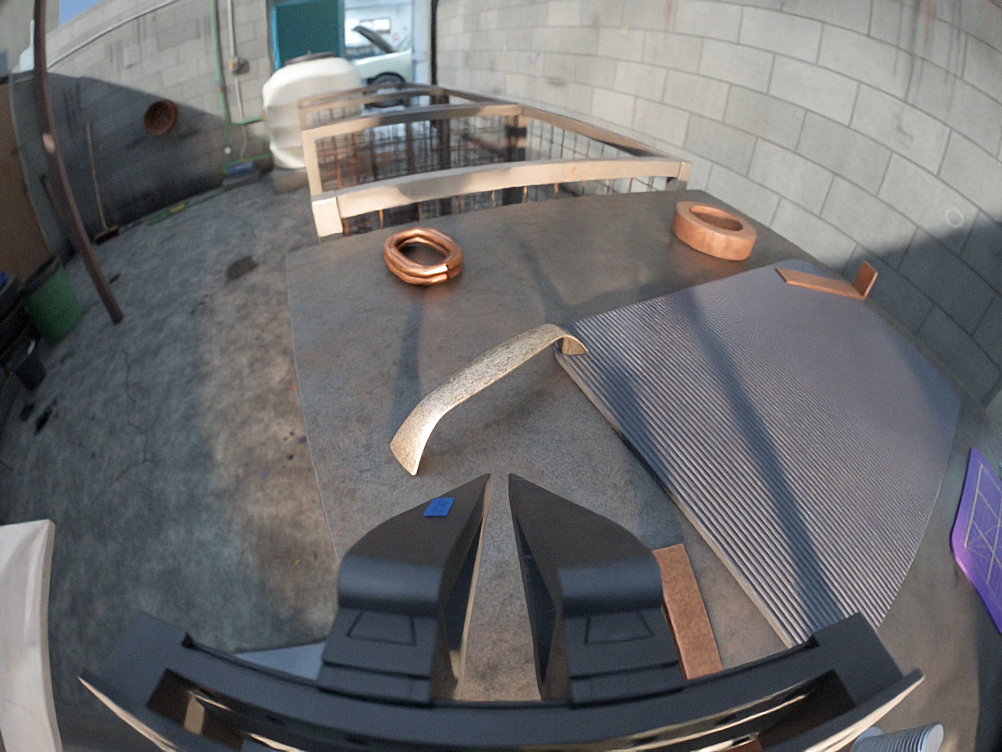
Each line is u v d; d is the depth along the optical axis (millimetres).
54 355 1328
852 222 1124
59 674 344
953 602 116
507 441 226
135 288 1813
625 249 407
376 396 245
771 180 1401
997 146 412
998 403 653
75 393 1162
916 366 293
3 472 731
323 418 229
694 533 185
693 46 1409
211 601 741
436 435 226
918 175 782
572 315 315
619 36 1759
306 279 342
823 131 1076
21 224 1413
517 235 414
